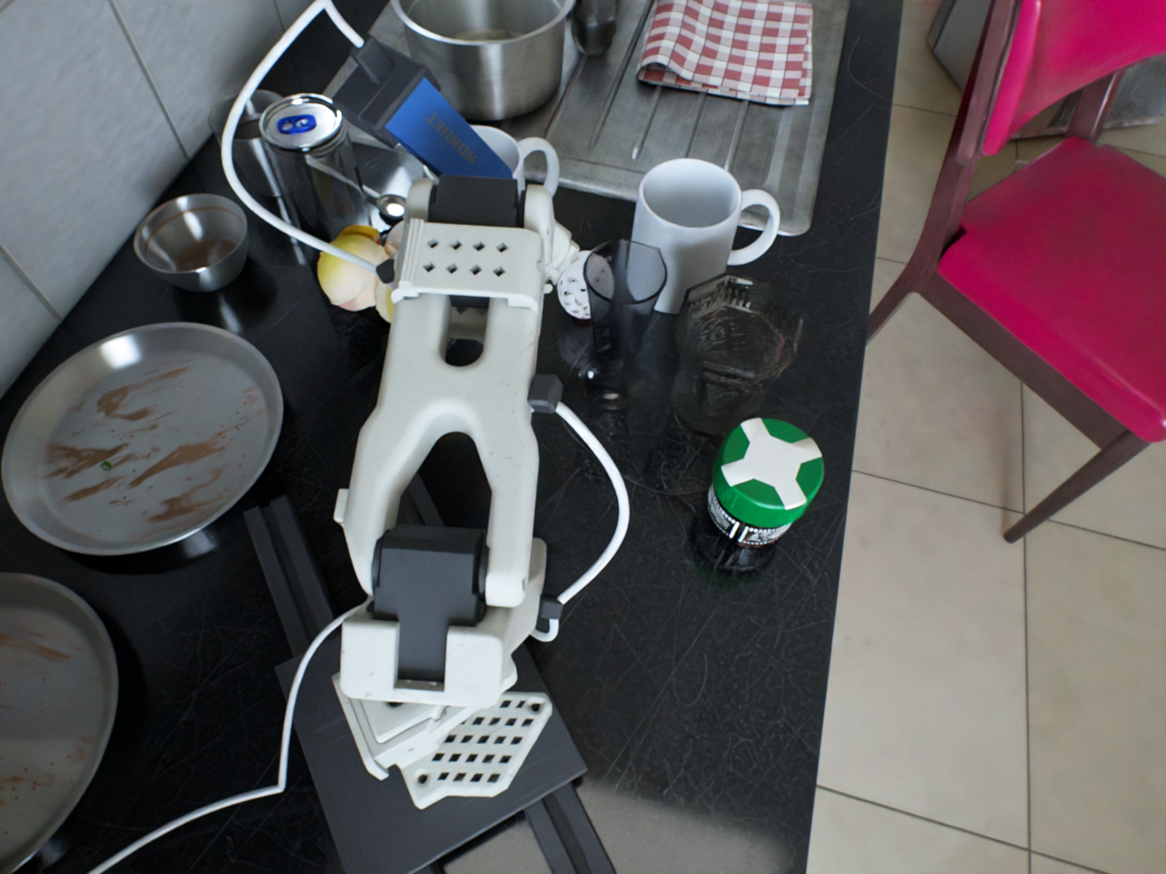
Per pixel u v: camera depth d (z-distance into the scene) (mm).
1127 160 1343
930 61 2258
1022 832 1220
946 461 1566
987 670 1351
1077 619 1401
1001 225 1251
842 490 565
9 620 504
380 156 741
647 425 590
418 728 375
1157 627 1396
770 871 439
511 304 275
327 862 437
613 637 506
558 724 443
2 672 487
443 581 241
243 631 504
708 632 509
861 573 1439
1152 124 2129
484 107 756
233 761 464
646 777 463
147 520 542
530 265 274
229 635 502
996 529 1490
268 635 503
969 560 1456
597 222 701
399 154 743
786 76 803
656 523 549
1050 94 1139
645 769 465
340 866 436
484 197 287
